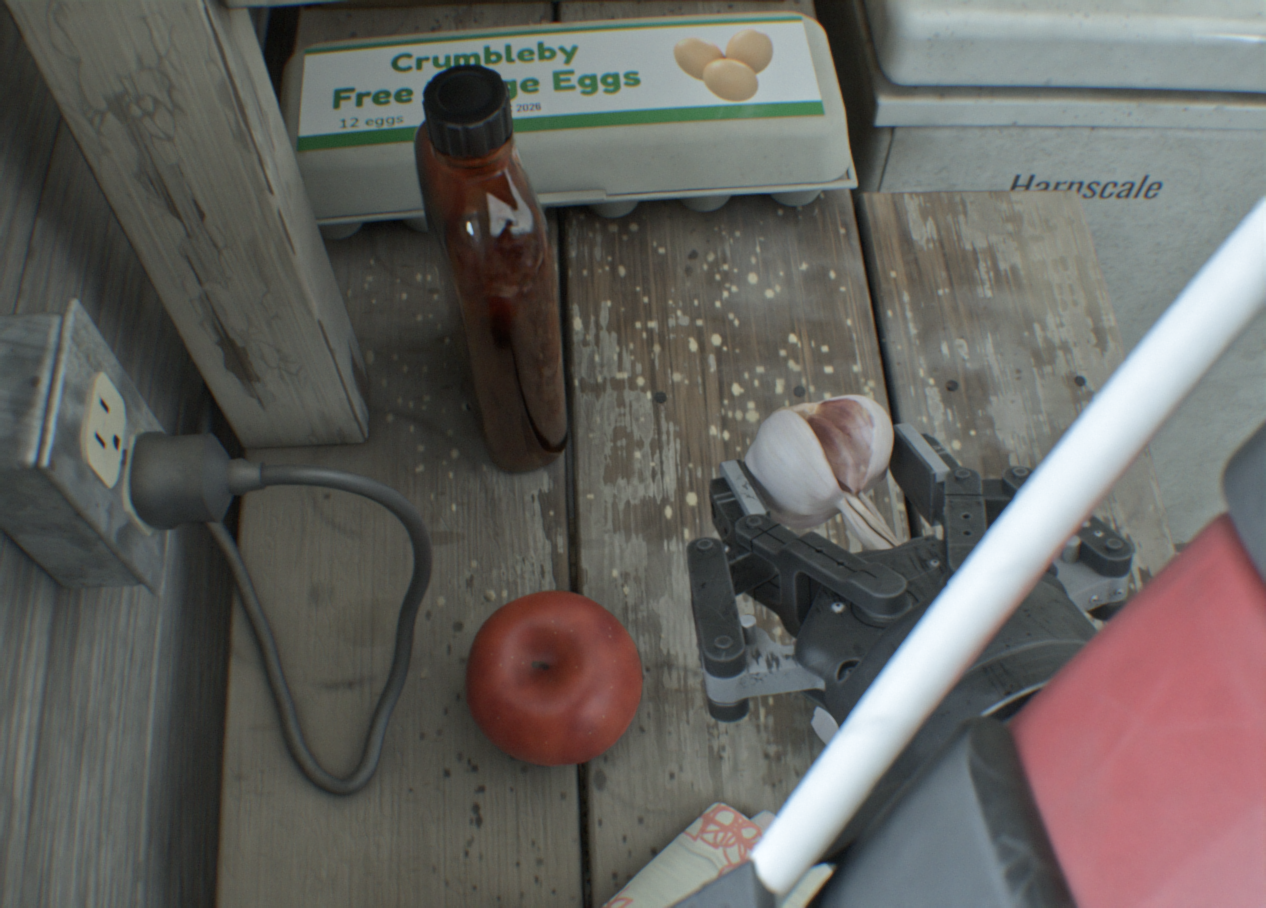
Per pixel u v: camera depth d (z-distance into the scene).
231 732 0.544
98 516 0.391
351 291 0.650
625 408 0.621
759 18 0.648
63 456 0.365
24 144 0.425
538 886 0.518
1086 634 0.306
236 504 0.697
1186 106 0.738
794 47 0.639
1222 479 0.103
